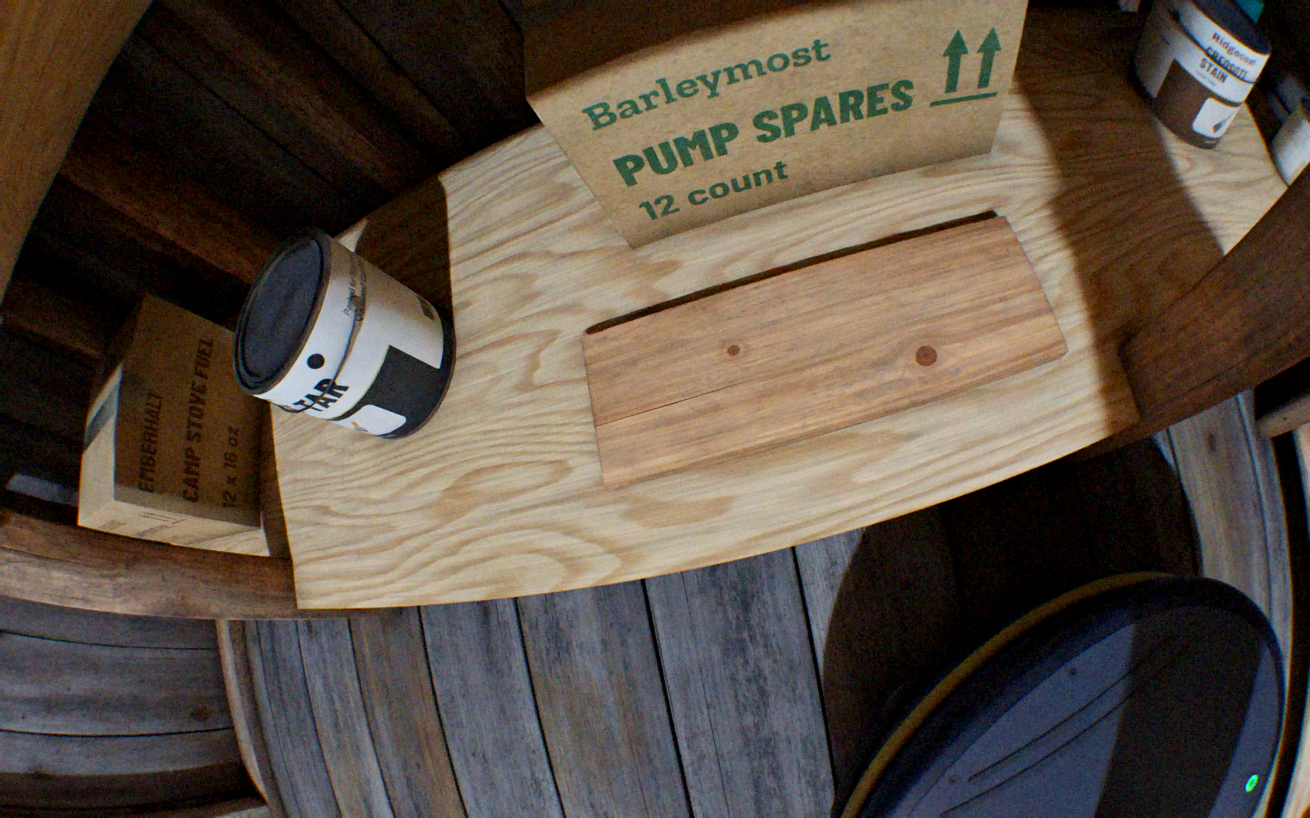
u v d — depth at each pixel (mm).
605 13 317
